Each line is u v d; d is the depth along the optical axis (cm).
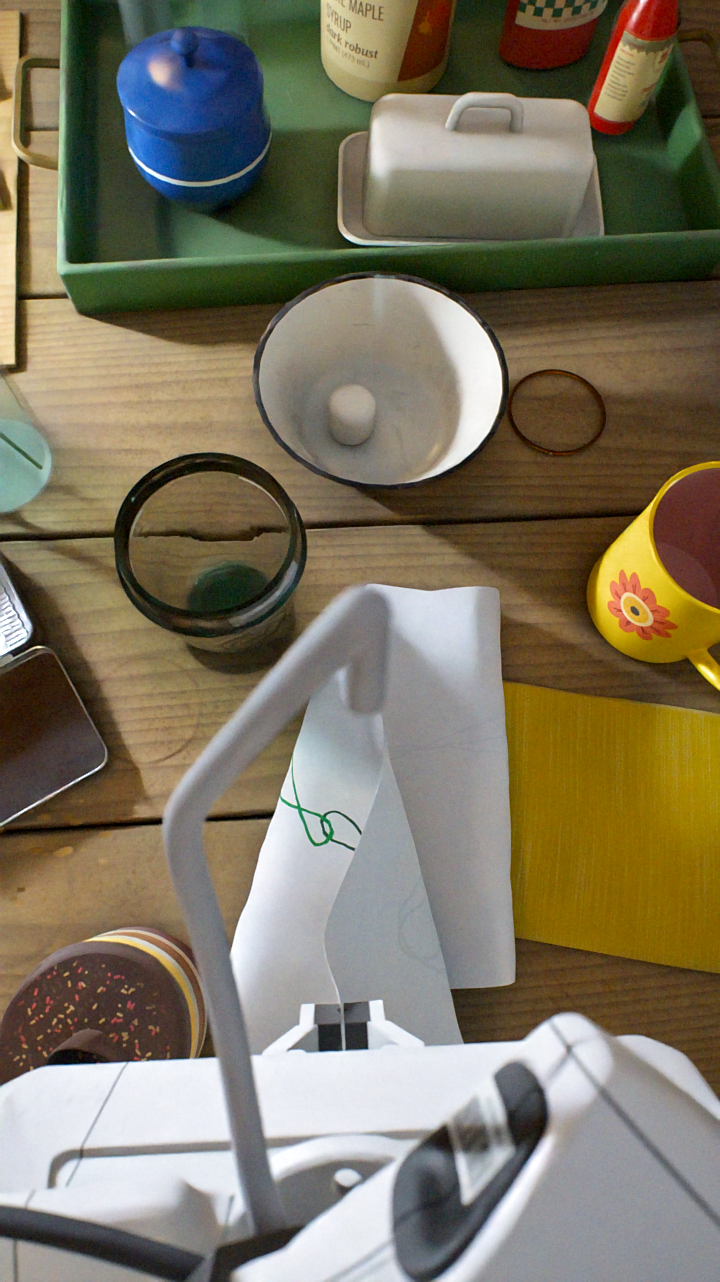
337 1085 20.1
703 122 57.7
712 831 41.9
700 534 43.8
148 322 51.1
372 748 35.5
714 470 38.0
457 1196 10.5
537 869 41.1
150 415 49.1
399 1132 18.3
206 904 13.3
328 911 37.8
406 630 42.5
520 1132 10.3
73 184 50.1
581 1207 9.7
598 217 52.0
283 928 37.8
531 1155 10.0
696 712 44.1
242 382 50.0
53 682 43.4
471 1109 11.6
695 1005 39.7
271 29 58.5
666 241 49.5
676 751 43.2
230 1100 13.6
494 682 41.4
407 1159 11.6
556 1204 9.6
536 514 48.0
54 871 40.8
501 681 42.0
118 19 58.4
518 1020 39.3
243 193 51.1
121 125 55.3
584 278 52.0
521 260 49.9
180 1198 15.1
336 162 54.8
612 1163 9.9
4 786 41.8
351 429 46.1
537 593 46.2
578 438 49.4
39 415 48.9
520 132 47.9
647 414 50.1
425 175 47.8
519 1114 10.7
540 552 47.0
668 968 40.2
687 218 54.0
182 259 47.8
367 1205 11.5
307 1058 21.5
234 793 42.3
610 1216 9.7
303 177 54.3
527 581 46.4
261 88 46.7
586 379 50.7
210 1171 17.5
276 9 59.1
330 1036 25.1
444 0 50.7
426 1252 9.8
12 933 39.9
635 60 50.1
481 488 48.2
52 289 51.8
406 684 42.2
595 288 52.9
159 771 42.5
